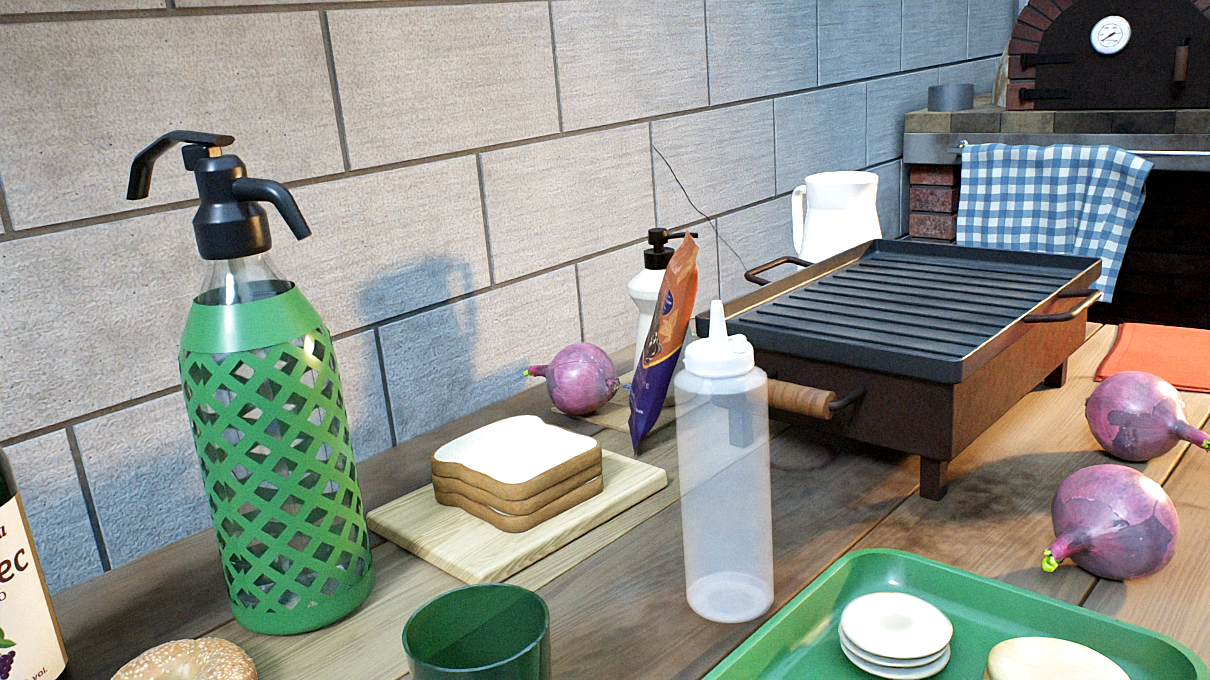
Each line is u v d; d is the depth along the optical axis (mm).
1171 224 2737
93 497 1103
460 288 1463
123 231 1083
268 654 605
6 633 524
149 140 1090
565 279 1631
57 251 1035
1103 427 743
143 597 683
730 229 1976
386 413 1393
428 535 703
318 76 1234
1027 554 643
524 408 976
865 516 708
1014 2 2923
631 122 1703
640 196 1748
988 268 934
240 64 1156
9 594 524
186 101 1114
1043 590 602
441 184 1406
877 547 665
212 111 1139
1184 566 615
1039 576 617
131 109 1071
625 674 557
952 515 699
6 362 1014
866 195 1140
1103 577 602
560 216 1601
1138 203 2101
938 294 863
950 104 2389
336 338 1316
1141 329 1045
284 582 605
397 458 881
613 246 1712
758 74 1969
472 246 1468
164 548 751
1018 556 642
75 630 649
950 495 728
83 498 1095
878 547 665
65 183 1032
